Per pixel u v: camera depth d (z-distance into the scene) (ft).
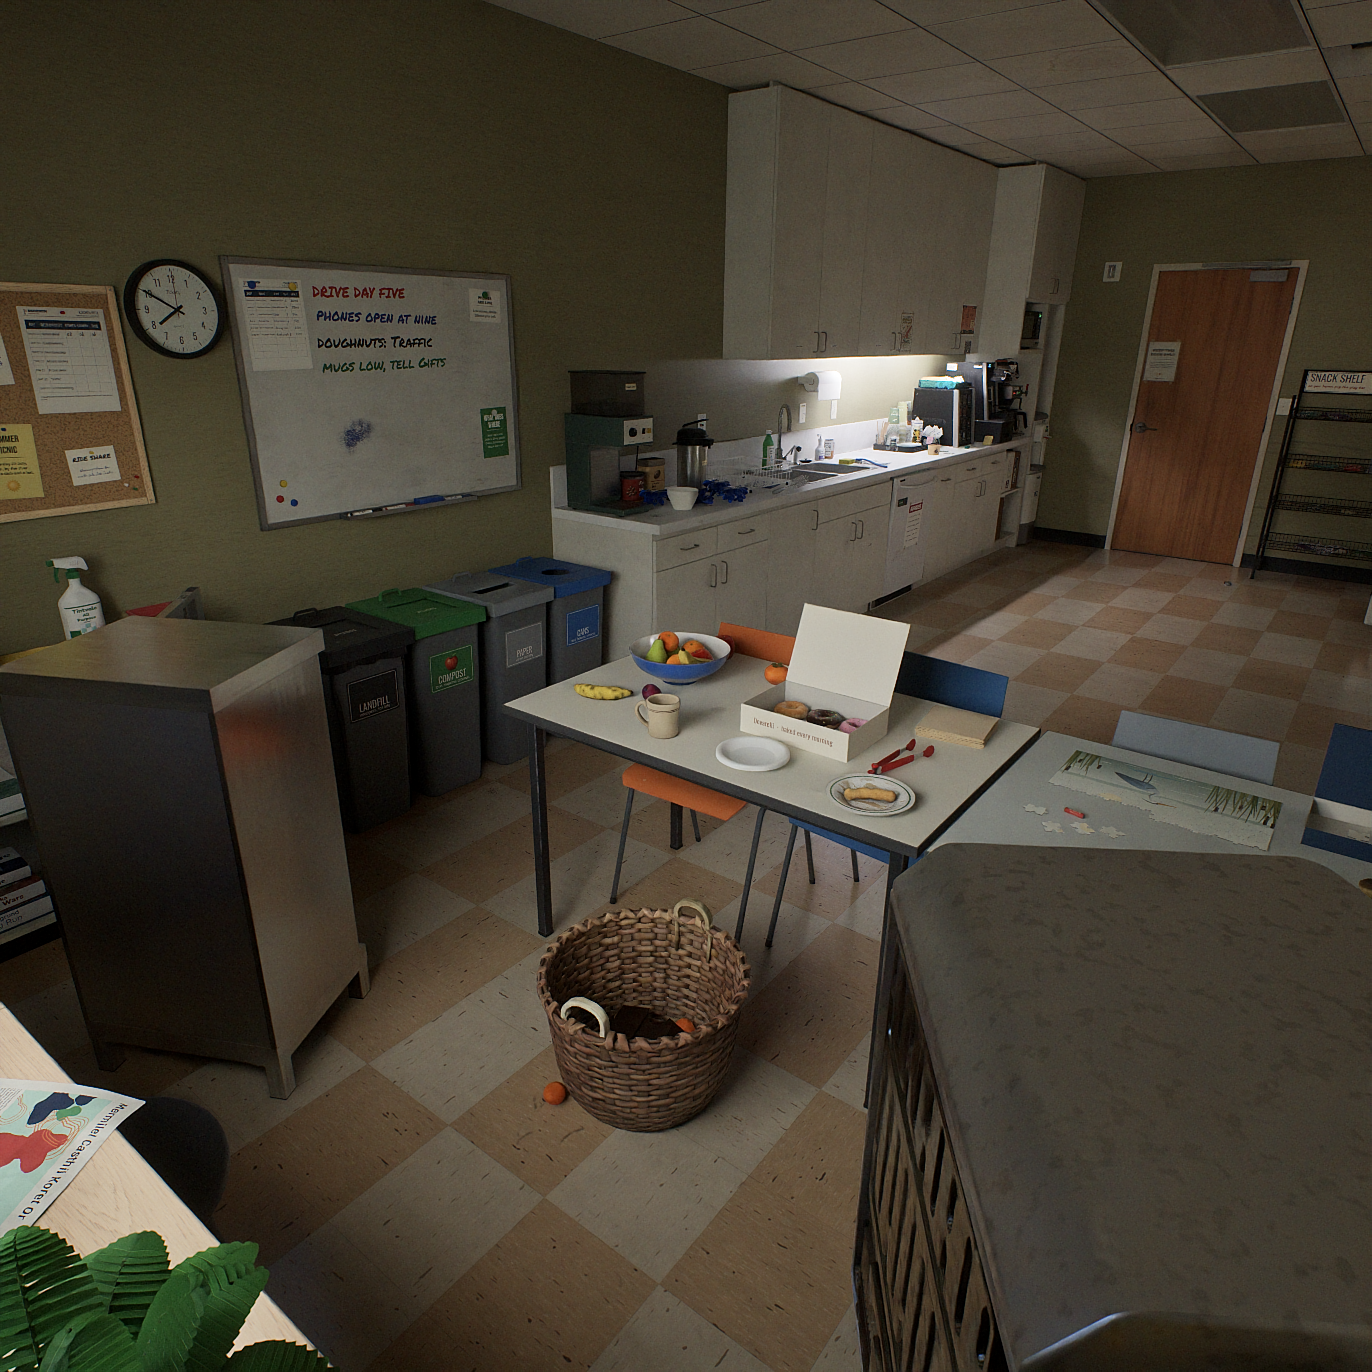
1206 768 7.281
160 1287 1.693
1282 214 21.226
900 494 18.700
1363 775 6.254
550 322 13.168
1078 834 6.136
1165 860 4.405
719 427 16.910
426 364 11.665
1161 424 23.895
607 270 13.817
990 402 22.760
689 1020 7.644
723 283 16.061
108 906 6.699
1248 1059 3.199
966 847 4.497
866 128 16.709
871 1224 5.218
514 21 11.598
